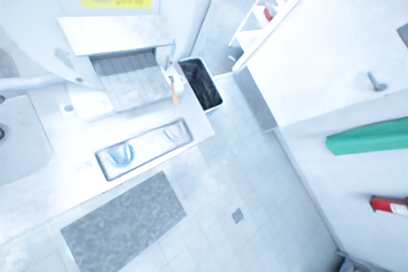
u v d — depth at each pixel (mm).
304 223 1699
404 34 745
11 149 446
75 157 340
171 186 1253
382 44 815
